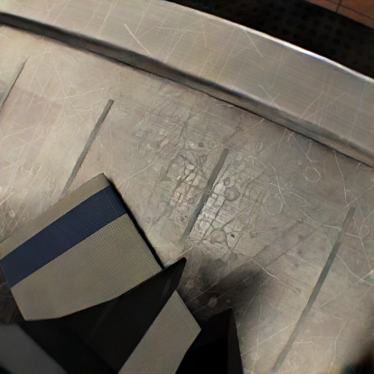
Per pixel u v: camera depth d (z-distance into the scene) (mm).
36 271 238
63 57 276
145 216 246
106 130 260
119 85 264
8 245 246
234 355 107
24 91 277
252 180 238
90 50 274
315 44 1134
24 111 274
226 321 119
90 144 260
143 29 248
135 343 79
